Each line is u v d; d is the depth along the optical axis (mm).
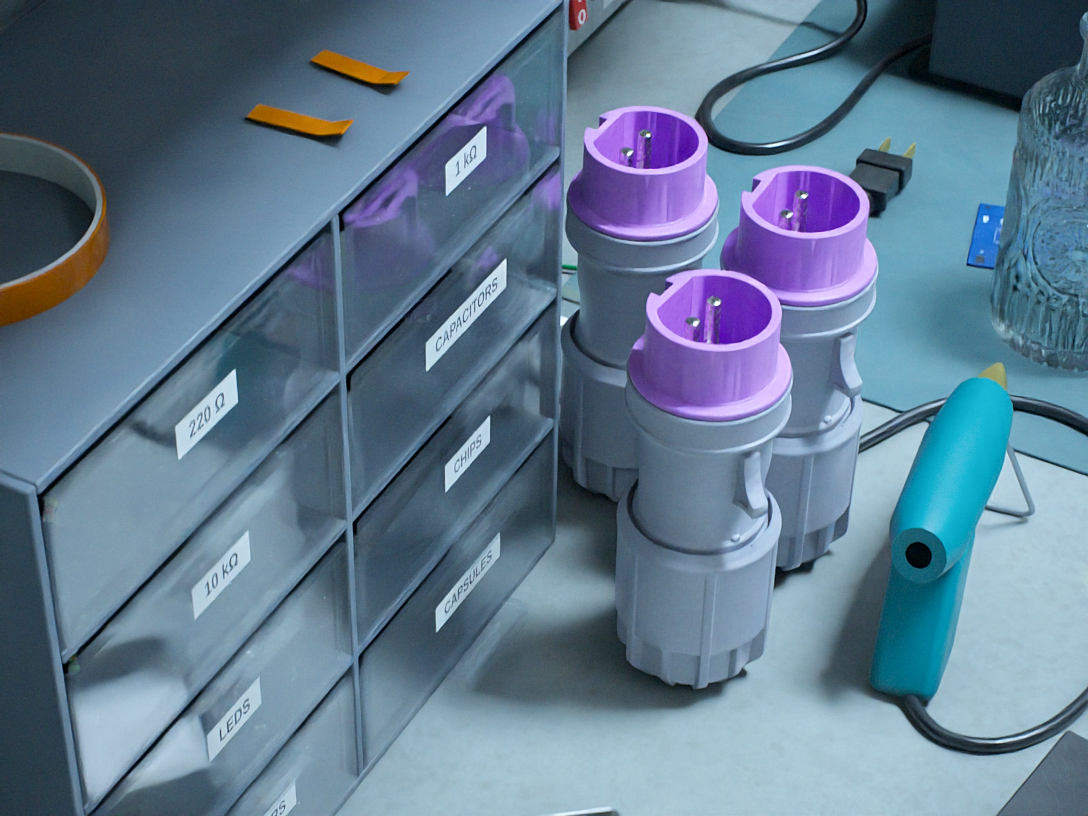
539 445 975
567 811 897
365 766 906
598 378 975
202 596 744
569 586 986
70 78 797
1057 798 857
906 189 1198
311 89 794
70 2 833
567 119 1244
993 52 1239
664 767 914
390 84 791
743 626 917
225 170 759
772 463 947
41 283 697
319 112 784
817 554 990
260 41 816
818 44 1299
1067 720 929
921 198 1193
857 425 956
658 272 939
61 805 723
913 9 1328
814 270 897
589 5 1253
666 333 845
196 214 741
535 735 925
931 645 929
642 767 913
